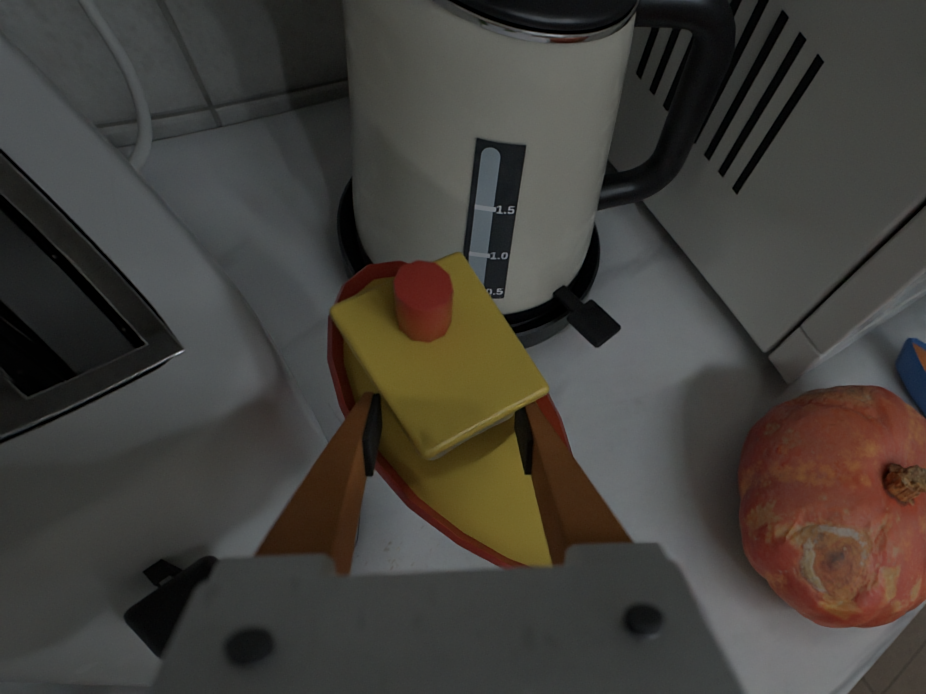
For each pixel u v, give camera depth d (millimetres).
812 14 279
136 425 153
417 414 153
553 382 411
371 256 340
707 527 434
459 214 287
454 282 160
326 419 347
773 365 488
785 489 369
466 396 159
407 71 224
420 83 227
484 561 369
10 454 140
